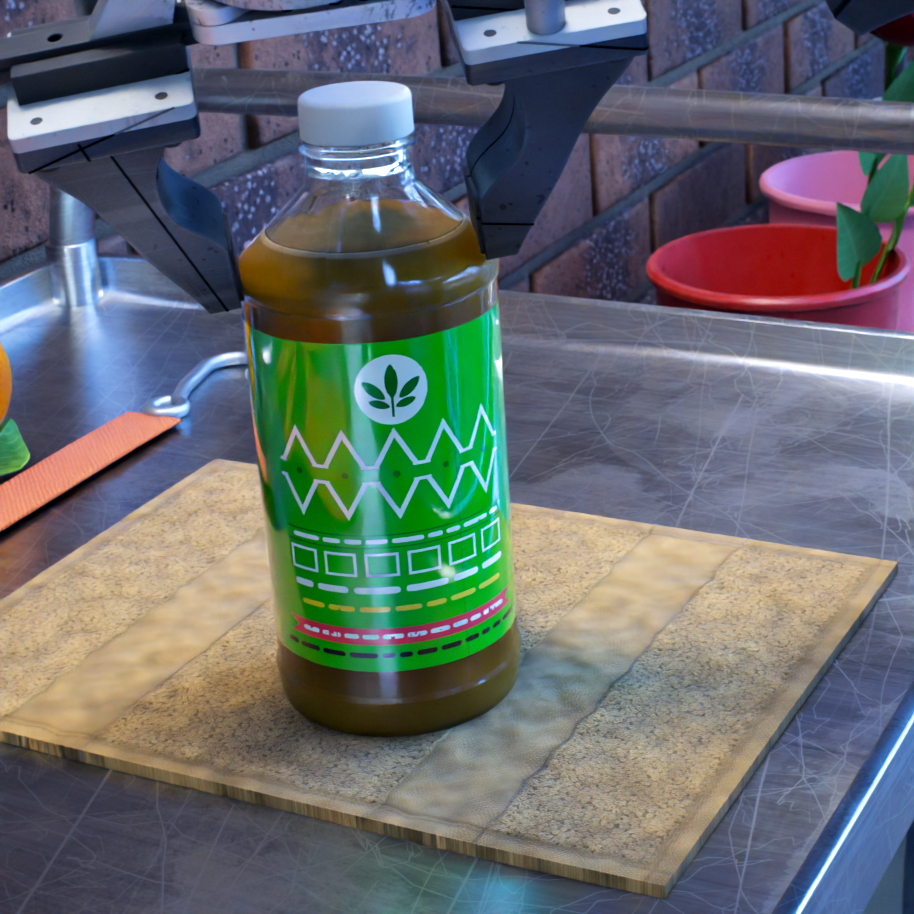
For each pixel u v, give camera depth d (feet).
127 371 2.804
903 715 1.681
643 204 5.598
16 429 2.532
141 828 1.701
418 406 1.674
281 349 1.673
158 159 1.537
